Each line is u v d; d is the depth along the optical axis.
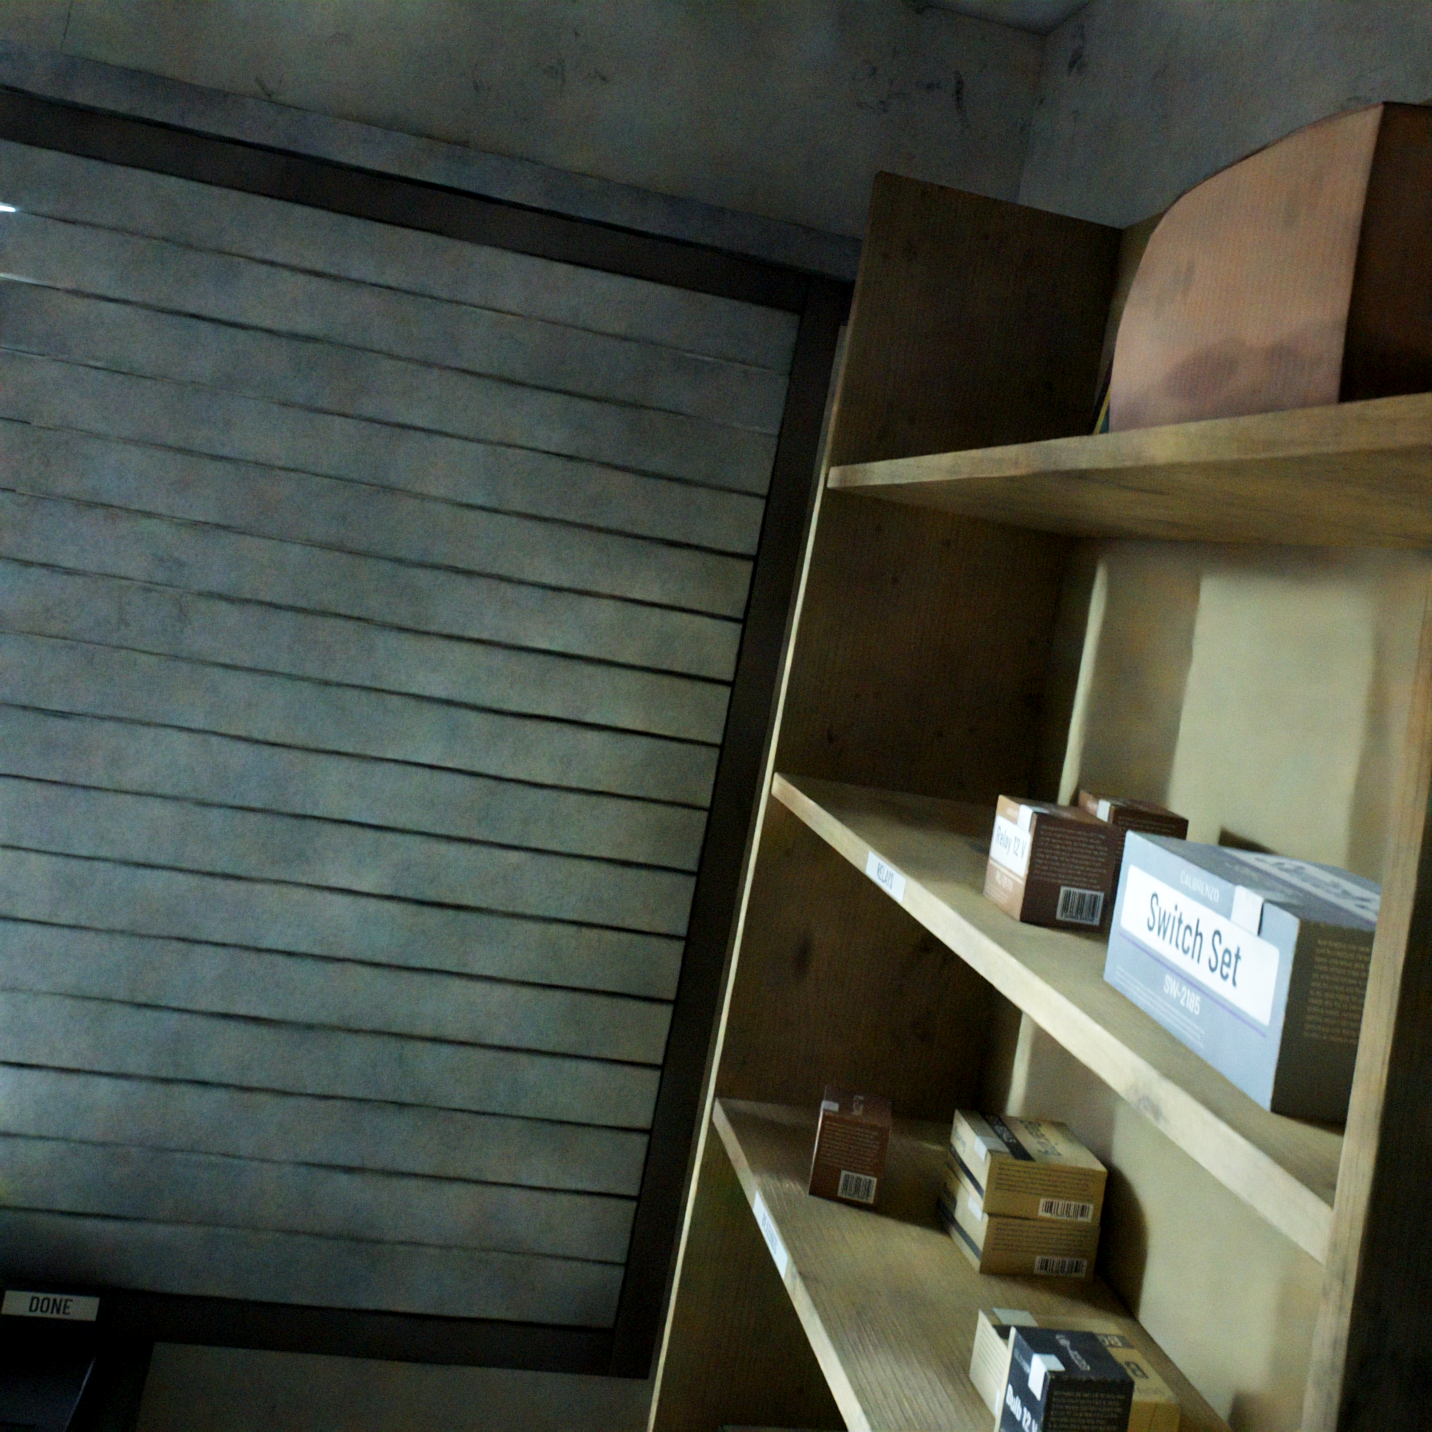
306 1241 1.707
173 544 1.704
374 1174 1.727
